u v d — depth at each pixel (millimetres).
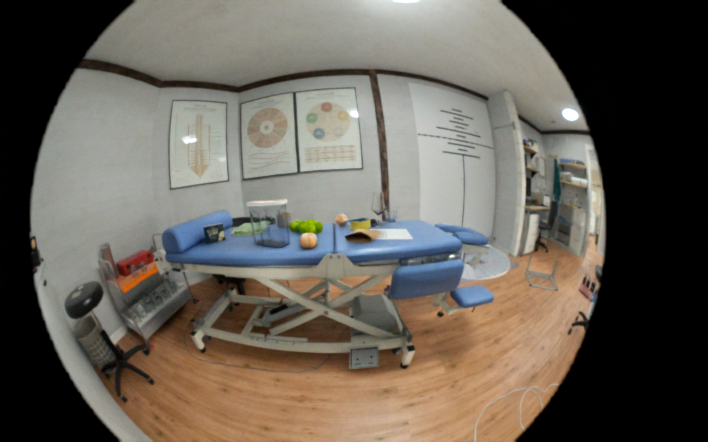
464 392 415
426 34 758
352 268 652
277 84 1805
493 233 1961
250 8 553
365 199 2071
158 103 1108
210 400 521
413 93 1671
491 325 749
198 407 450
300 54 1333
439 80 1499
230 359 842
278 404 581
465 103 1569
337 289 1628
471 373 503
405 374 680
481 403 286
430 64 1237
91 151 472
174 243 691
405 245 653
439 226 904
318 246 724
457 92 1546
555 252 1025
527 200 1712
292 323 893
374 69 1606
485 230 1974
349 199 2088
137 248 1109
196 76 1254
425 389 545
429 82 1587
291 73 1714
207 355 835
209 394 557
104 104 426
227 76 1484
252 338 869
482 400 299
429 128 1768
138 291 1041
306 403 594
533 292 755
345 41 1119
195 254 702
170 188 1459
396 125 1818
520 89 699
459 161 1812
